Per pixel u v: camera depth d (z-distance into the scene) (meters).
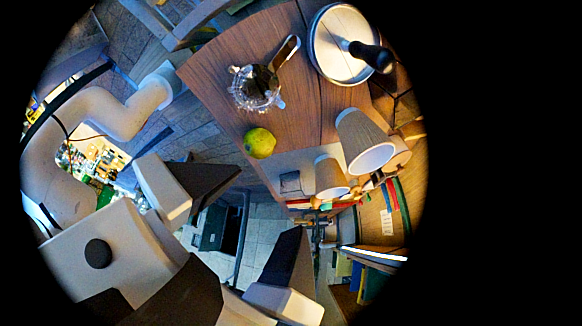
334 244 0.808
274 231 3.206
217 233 4.014
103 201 3.417
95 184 3.437
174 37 0.111
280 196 0.625
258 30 0.094
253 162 0.380
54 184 0.059
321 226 0.747
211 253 3.899
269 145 0.218
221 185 0.051
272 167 0.381
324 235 1.419
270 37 0.099
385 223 0.198
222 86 0.185
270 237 3.167
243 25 0.092
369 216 0.348
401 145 0.084
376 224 0.267
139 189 3.333
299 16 0.060
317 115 0.182
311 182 0.418
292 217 1.296
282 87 0.161
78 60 0.300
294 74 0.136
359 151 0.106
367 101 0.106
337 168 0.221
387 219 0.190
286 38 0.093
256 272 2.704
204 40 0.195
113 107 0.165
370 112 0.117
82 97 0.103
